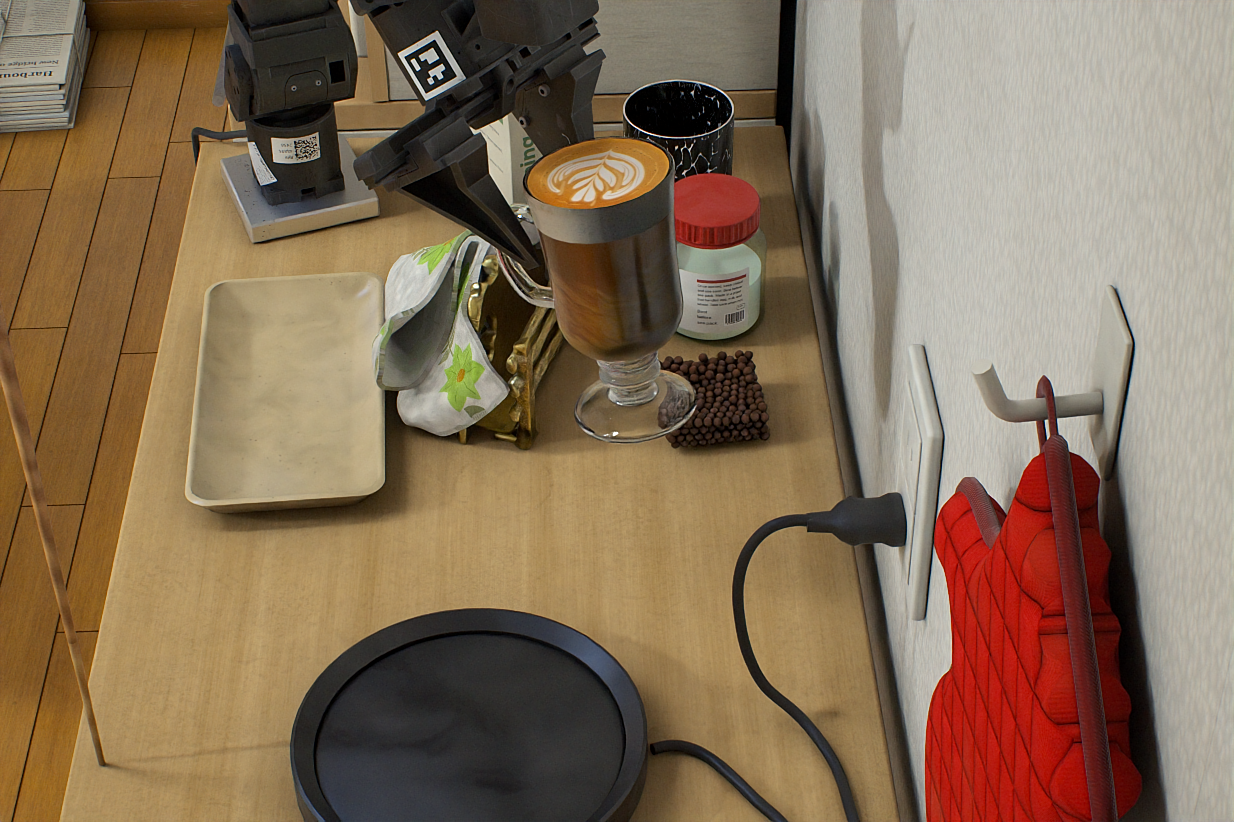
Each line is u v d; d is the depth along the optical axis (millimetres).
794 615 1212
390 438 1334
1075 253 730
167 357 1399
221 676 1183
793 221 1505
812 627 1204
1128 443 667
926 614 1076
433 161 1076
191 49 3441
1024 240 813
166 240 3040
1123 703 645
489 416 1338
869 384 1261
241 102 1440
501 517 1277
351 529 1271
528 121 1166
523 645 1175
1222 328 566
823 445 1323
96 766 1135
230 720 1158
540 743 1121
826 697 1164
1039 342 792
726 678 1176
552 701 1143
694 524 1270
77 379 2804
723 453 1318
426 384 1332
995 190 866
